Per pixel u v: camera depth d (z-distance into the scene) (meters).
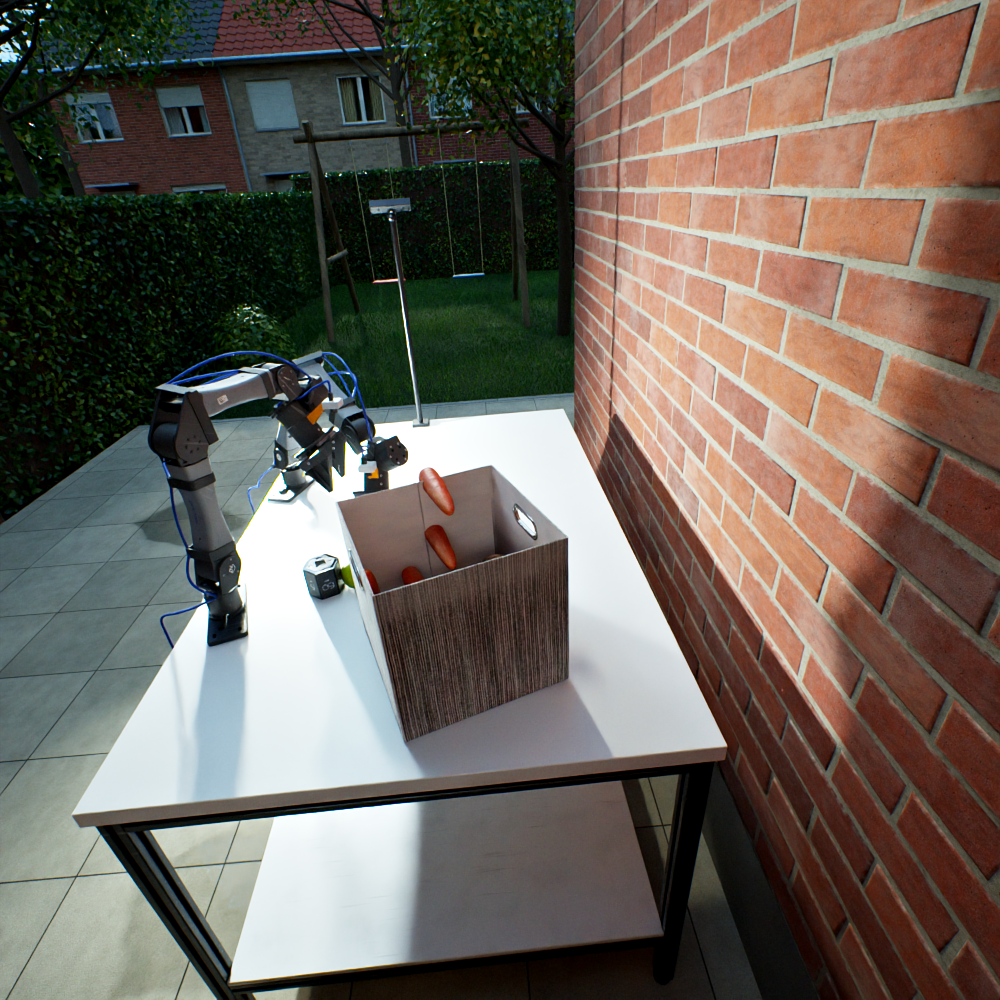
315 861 1.306
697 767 0.884
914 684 0.691
